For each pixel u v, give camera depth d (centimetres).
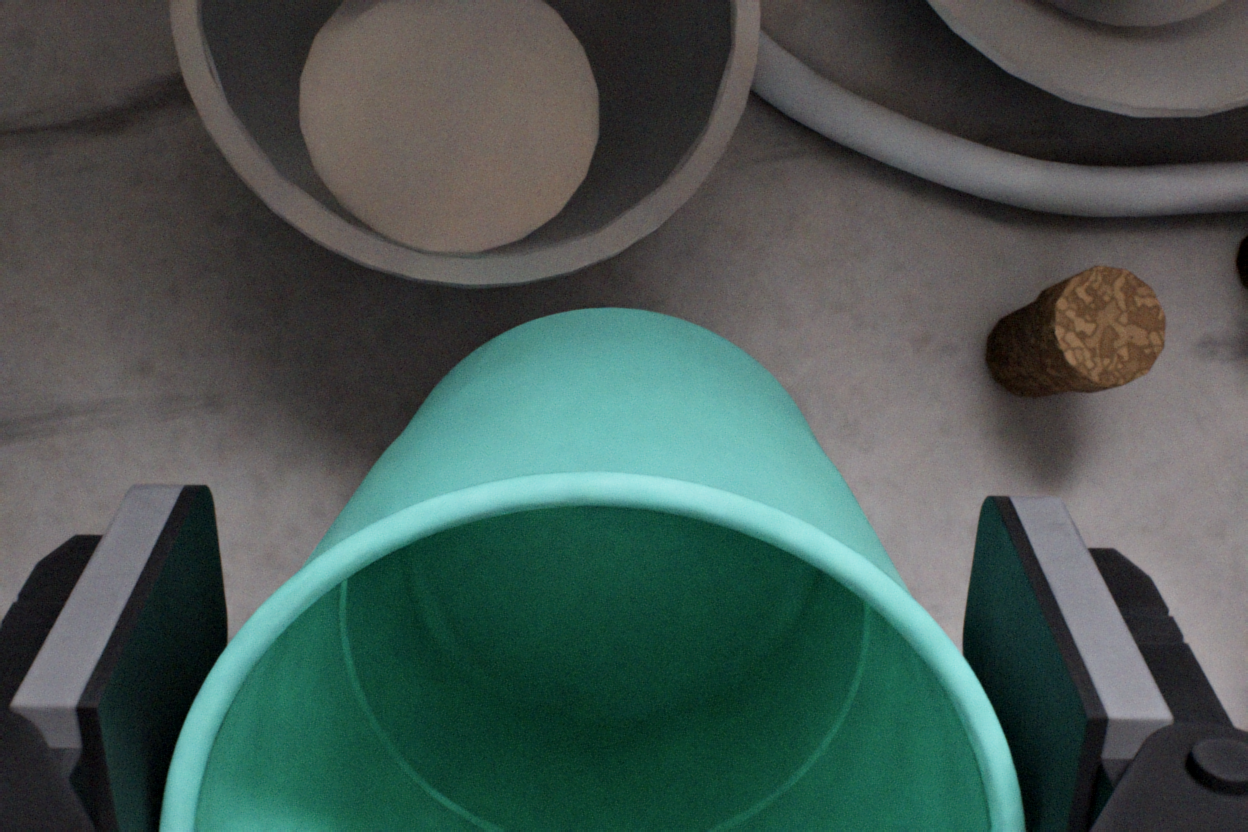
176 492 14.7
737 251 28.6
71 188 26.7
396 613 21.9
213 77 21.8
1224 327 30.2
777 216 28.8
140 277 26.7
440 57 27.9
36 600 13.8
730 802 20.4
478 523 22.7
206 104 21.7
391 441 27.1
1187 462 29.7
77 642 12.5
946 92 29.7
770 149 29.0
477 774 20.9
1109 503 29.3
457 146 27.8
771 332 28.6
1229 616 29.5
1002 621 14.5
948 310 29.2
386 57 27.7
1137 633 13.7
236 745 14.6
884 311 29.0
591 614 23.1
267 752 16.0
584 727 23.2
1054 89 28.1
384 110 27.6
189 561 14.4
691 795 21.0
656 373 17.4
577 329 20.3
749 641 23.2
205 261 26.9
